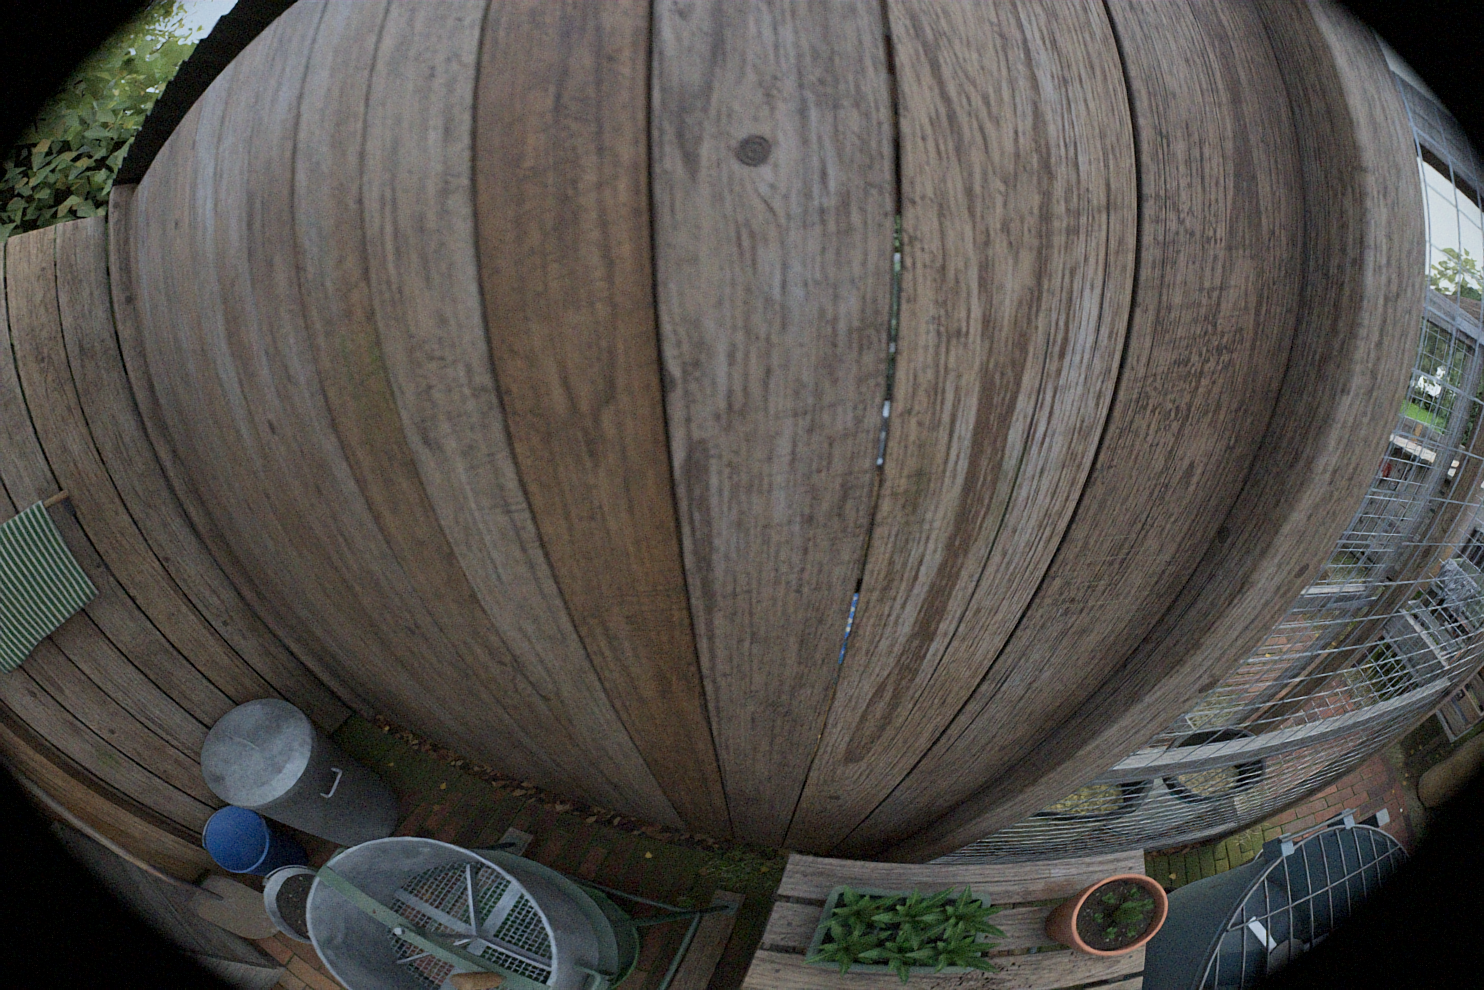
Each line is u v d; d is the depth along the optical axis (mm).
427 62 175
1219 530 226
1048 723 358
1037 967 161
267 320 338
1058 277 187
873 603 319
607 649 437
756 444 277
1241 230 136
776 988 199
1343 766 294
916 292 211
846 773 491
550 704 570
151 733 429
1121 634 283
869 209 195
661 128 191
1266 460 185
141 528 584
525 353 283
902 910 268
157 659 550
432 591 483
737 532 314
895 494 271
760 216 209
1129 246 166
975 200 179
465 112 198
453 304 276
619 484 318
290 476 469
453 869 438
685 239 224
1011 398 226
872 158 180
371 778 861
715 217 214
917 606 312
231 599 839
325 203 253
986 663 328
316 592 668
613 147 202
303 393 373
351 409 360
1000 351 215
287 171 240
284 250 287
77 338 349
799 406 259
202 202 279
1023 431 232
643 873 815
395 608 555
